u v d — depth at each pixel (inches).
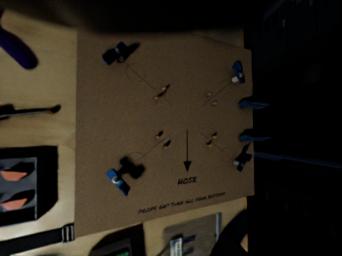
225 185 8.19
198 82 7.68
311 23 35.76
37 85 5.59
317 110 18.45
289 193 43.33
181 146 7.18
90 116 5.66
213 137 7.70
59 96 5.86
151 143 6.59
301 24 38.03
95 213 5.63
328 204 34.17
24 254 5.31
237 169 7.85
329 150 16.35
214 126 8.01
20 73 5.41
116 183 5.39
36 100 5.57
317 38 36.40
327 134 16.85
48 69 5.74
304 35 37.32
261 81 58.73
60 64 5.90
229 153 8.38
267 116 26.58
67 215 5.84
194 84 7.58
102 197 5.74
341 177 42.18
